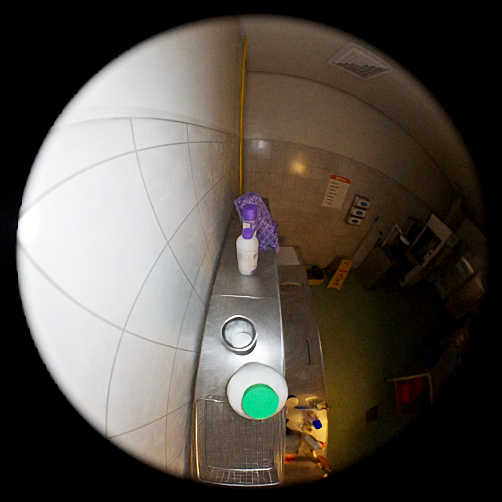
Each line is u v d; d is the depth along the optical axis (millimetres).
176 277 226
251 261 432
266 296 435
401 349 1083
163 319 173
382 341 1310
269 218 646
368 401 675
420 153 592
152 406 76
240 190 838
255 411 74
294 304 1057
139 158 98
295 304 1057
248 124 885
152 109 78
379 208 1370
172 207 197
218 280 470
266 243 609
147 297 142
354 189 1257
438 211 1033
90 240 60
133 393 61
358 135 798
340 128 800
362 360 1180
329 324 1675
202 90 155
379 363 1061
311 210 1535
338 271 1940
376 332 1452
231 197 742
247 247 388
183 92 109
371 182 1141
